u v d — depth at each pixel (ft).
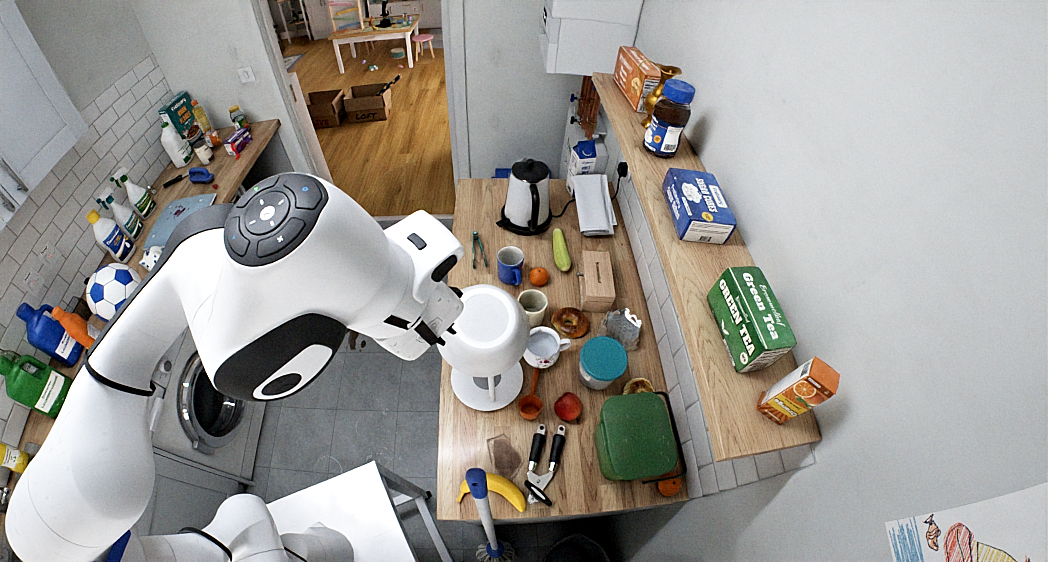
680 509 2.948
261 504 1.849
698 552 2.560
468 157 6.768
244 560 1.533
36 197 2.452
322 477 5.254
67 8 2.127
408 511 5.138
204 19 3.787
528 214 4.025
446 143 10.123
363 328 1.002
